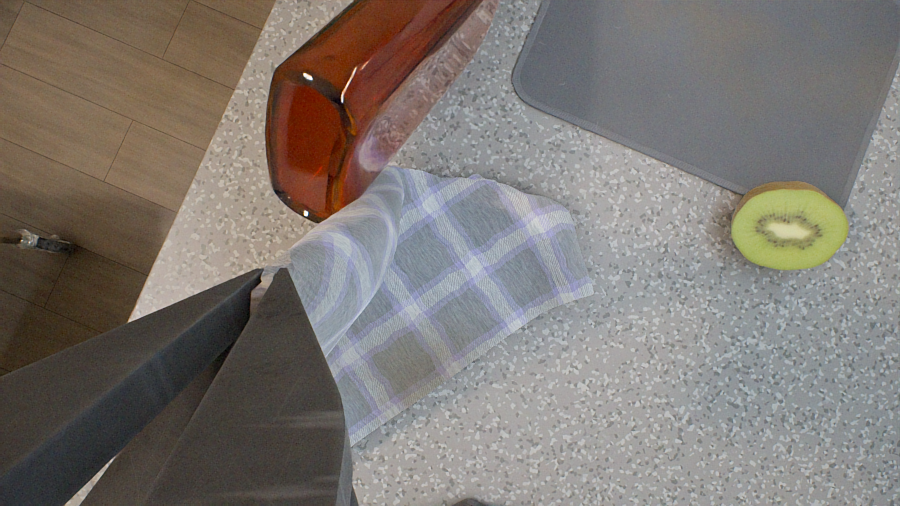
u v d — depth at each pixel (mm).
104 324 1247
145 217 1264
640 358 360
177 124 1278
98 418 74
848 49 373
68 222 1259
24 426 68
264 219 361
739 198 368
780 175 367
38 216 1259
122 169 1269
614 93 368
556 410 357
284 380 78
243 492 57
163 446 97
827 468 358
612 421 357
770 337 363
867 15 375
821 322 364
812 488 357
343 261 172
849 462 359
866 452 359
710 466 357
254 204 361
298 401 72
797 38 373
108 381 78
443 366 353
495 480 353
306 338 90
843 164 368
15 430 67
